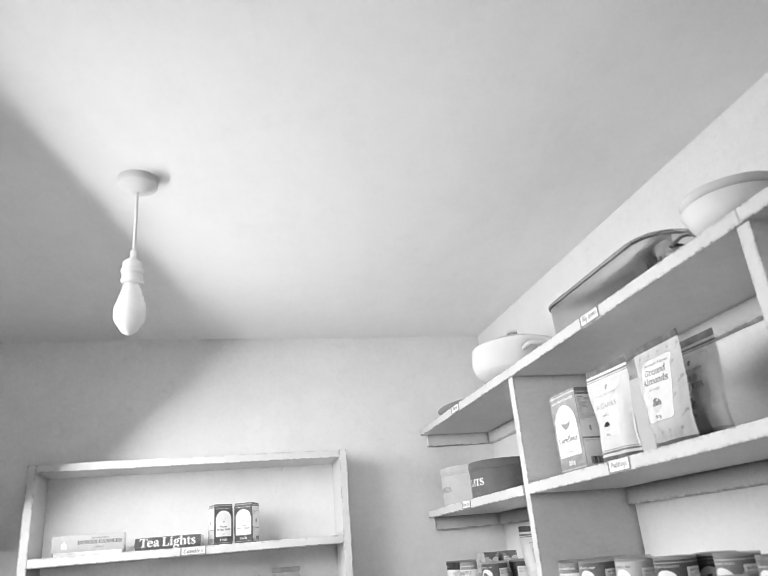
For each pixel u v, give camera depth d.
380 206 1.586
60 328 2.176
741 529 1.287
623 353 1.550
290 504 2.255
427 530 2.320
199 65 1.093
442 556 2.298
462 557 2.311
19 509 2.080
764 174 1.027
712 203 1.045
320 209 1.576
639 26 1.092
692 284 1.147
